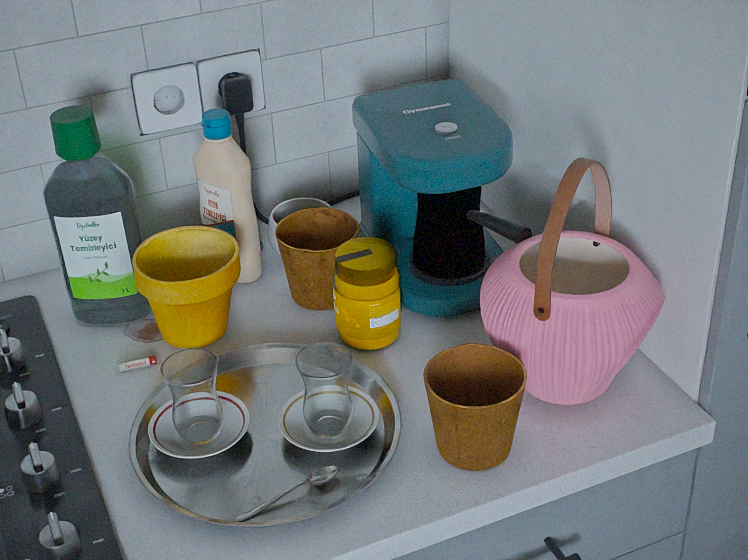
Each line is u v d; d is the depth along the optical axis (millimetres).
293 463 1134
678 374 1213
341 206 1563
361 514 1078
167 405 1189
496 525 1136
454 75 1541
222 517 1076
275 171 1520
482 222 1280
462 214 1300
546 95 1322
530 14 1308
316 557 1036
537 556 1191
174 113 1412
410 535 1062
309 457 1141
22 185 1384
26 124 1347
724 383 1171
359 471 1121
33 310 1373
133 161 1428
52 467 1107
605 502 1191
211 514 1080
